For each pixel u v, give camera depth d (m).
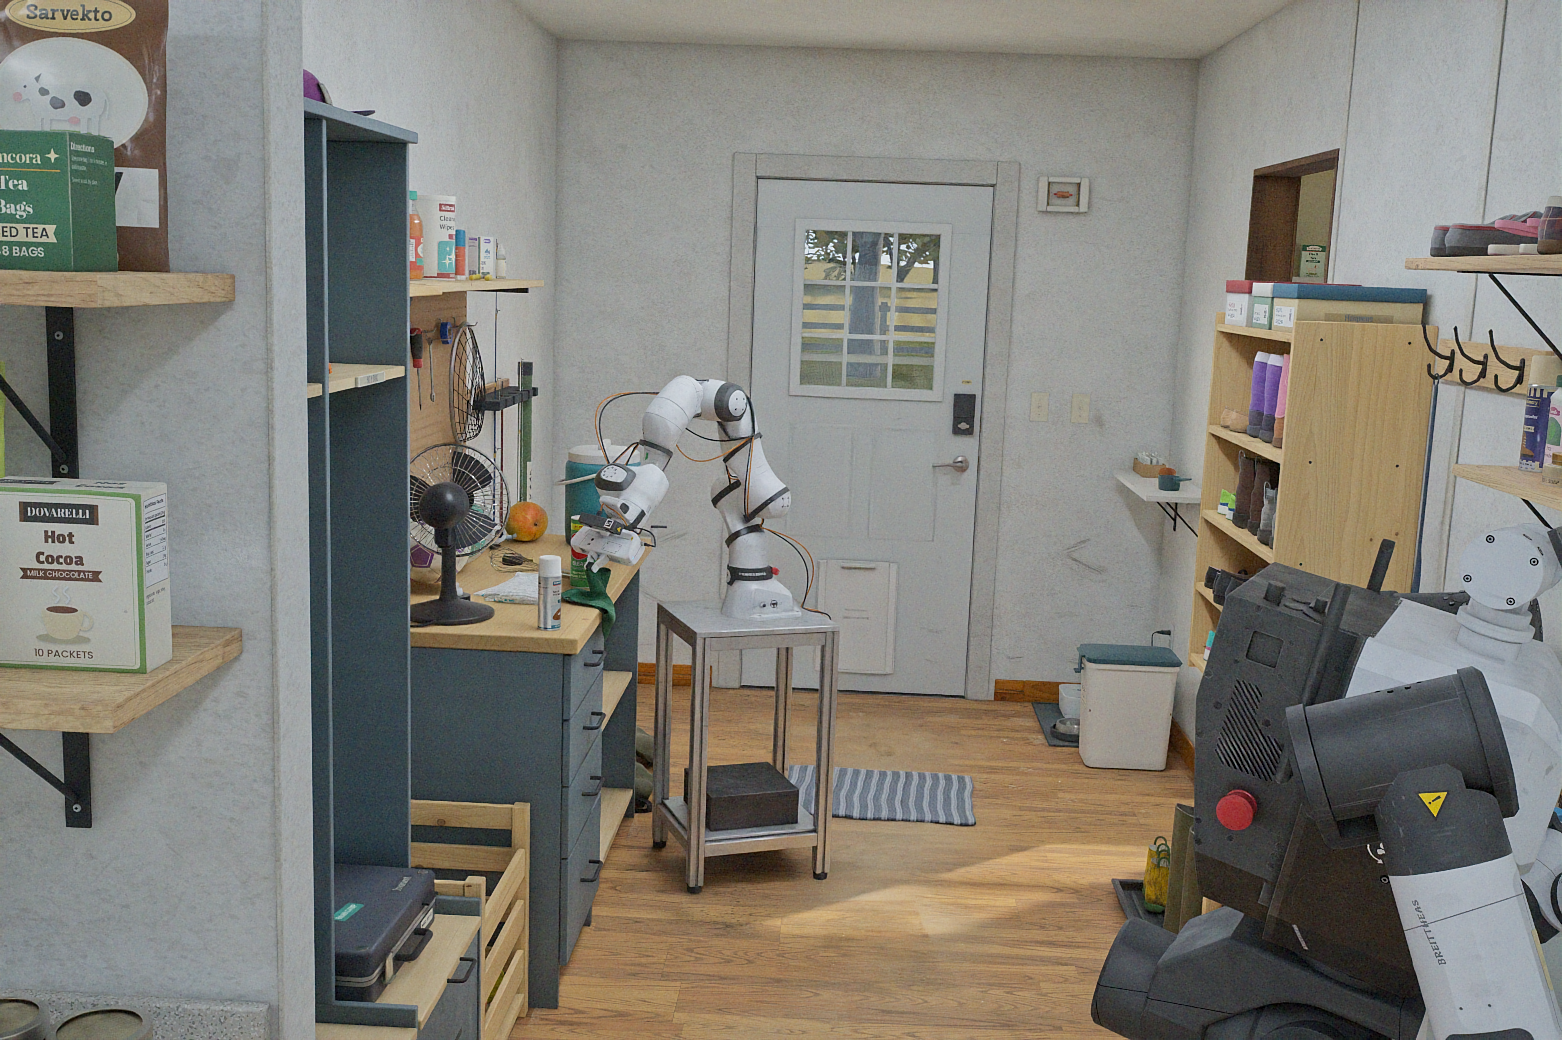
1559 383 2.615
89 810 1.468
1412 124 3.630
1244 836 1.397
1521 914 1.142
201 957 1.498
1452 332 3.335
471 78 4.717
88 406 1.416
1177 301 6.086
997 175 6.025
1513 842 1.269
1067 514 6.241
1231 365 4.173
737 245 6.113
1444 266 2.575
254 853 1.479
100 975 1.506
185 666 1.312
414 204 3.838
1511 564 1.302
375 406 2.896
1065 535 6.255
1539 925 1.580
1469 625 1.352
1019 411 6.184
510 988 3.401
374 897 2.859
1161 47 5.675
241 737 1.461
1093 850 4.738
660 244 6.144
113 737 1.467
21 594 1.260
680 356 6.212
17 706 1.185
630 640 4.780
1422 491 3.467
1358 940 1.357
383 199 2.834
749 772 4.556
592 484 4.488
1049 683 6.346
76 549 1.252
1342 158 4.122
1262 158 4.958
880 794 5.155
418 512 3.643
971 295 6.122
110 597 1.257
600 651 3.773
